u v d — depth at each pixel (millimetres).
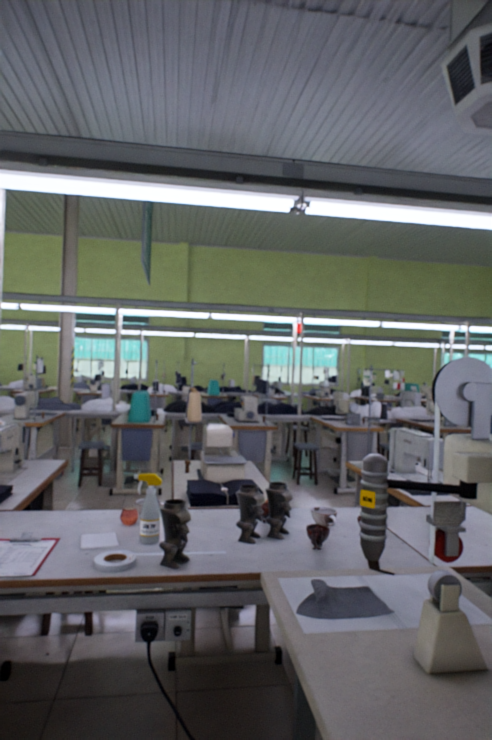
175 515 1599
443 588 1046
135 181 1833
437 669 1035
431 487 927
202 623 2693
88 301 6453
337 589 1389
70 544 1766
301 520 2134
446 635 1038
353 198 1962
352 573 1528
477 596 1401
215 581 1560
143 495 5218
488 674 1040
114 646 2448
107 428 10219
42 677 2192
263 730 1920
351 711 913
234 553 1735
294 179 1943
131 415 5318
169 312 6620
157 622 1515
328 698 947
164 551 1608
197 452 7835
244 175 1920
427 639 1060
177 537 1616
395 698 954
